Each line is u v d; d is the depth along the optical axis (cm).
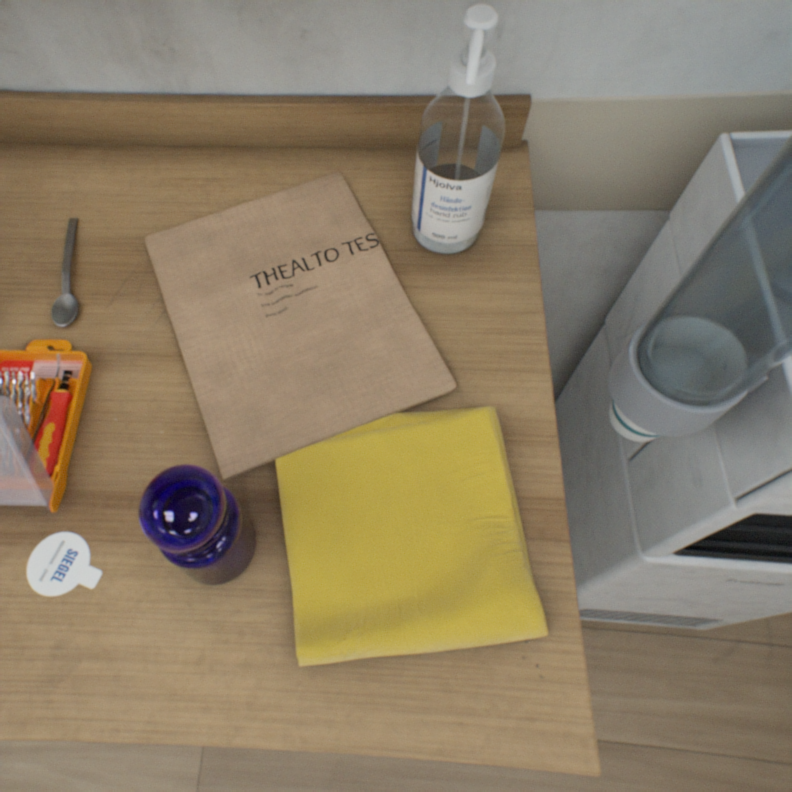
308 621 50.9
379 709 49.5
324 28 63.5
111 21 64.3
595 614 124.4
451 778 124.1
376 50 65.3
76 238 70.2
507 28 62.7
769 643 132.2
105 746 128.9
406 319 63.4
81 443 59.8
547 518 55.1
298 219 69.6
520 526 54.7
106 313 65.9
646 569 86.2
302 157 74.0
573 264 94.4
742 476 60.5
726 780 123.1
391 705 49.6
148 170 74.0
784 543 82.2
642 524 81.9
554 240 89.8
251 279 65.8
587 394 103.3
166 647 52.0
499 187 70.8
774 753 124.7
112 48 66.9
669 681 129.7
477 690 49.8
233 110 70.4
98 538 56.0
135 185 73.1
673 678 129.9
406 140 72.8
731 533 82.8
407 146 73.5
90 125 73.4
